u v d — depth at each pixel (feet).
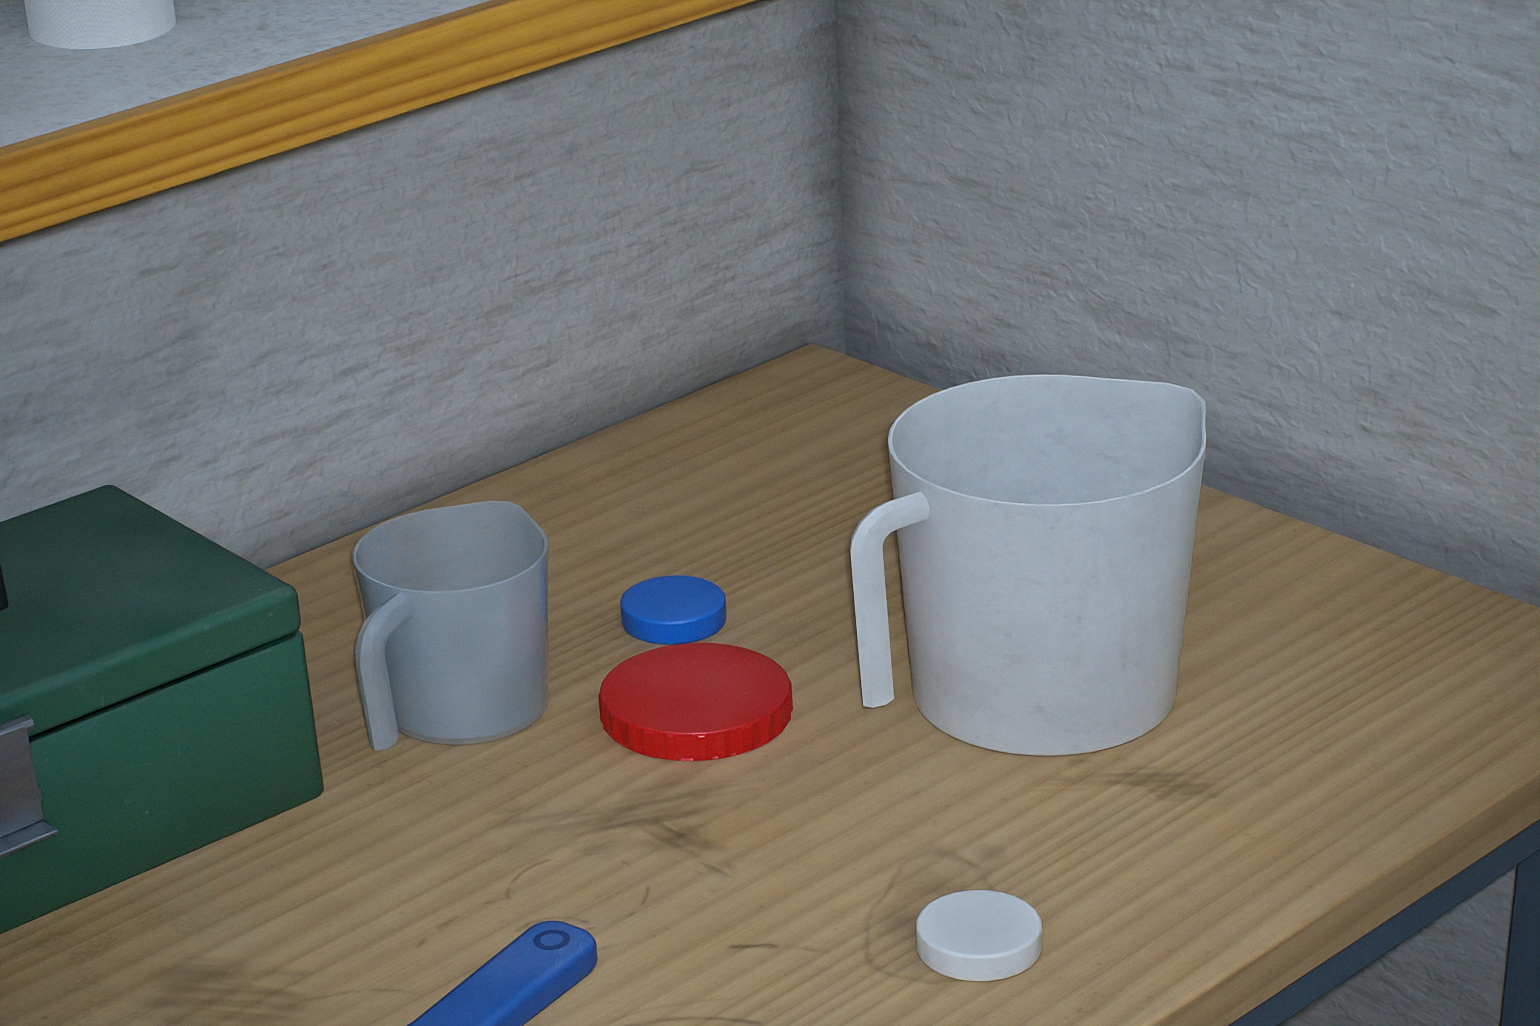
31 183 4.108
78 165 4.148
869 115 6.362
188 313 5.464
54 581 4.918
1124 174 5.944
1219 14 5.629
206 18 4.712
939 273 6.407
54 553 5.001
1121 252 6.031
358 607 5.643
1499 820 5.021
